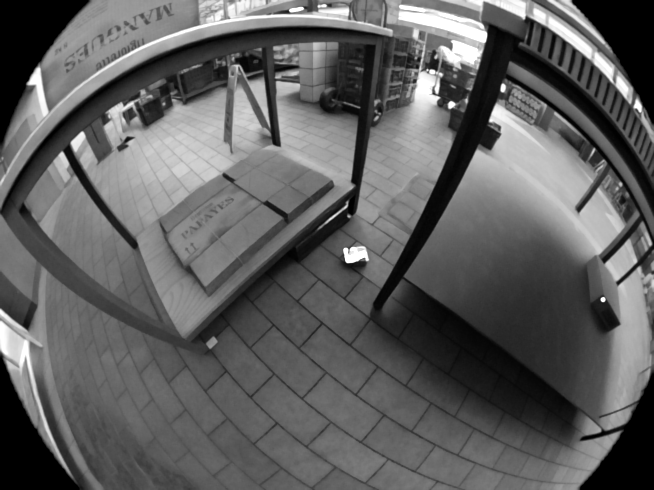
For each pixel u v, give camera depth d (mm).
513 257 634
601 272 466
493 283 572
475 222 723
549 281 570
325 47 1521
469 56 6930
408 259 472
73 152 259
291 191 774
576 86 55
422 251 635
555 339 431
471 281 577
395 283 569
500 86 143
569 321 458
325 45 1501
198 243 630
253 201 741
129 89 131
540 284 564
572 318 463
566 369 351
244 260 631
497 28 88
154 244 661
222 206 726
